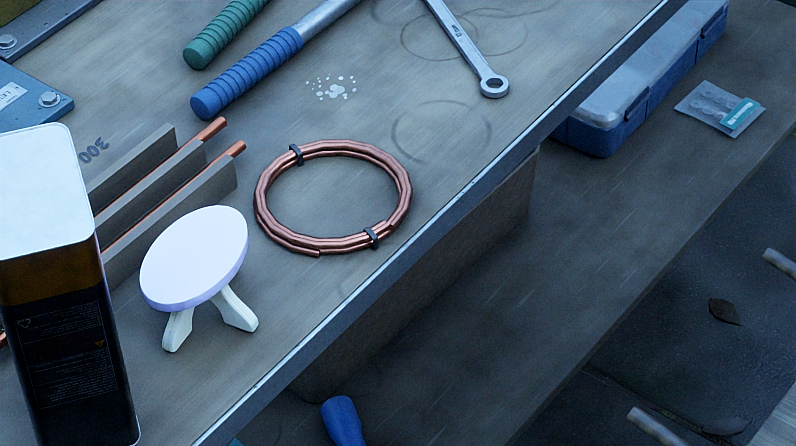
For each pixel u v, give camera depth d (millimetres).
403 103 1323
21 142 987
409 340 1884
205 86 1311
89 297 955
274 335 1148
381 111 1317
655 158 2094
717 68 2219
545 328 1892
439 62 1359
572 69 1348
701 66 2223
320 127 1305
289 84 1344
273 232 1213
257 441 1786
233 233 1140
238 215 1152
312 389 1795
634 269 1955
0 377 1127
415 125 1303
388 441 1781
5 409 1107
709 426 2156
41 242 925
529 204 2017
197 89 1343
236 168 1273
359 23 1400
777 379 2215
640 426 1169
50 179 962
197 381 1120
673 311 2308
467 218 1879
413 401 1820
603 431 2160
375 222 1226
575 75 1342
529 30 1387
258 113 1319
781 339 2265
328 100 1328
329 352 1763
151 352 1140
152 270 1118
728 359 2242
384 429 1793
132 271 1192
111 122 1316
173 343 1131
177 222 1149
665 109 2162
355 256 1201
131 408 1039
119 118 1319
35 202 949
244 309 1143
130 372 1127
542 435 2158
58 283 940
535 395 1821
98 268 946
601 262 1965
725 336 2272
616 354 2254
